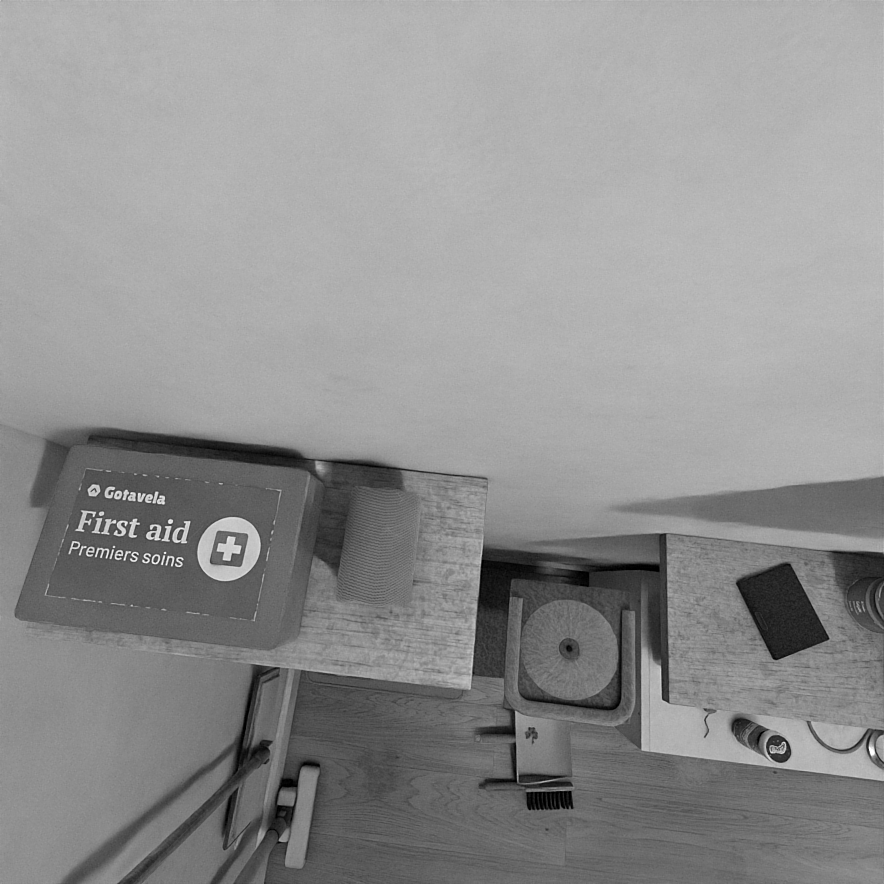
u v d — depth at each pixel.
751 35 0.079
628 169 0.106
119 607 0.348
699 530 0.585
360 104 0.098
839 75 0.083
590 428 0.273
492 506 0.585
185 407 0.323
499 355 0.199
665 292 0.146
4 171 0.128
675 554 0.626
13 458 0.459
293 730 1.471
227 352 0.227
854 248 0.121
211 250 0.152
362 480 0.430
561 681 1.016
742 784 1.432
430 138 0.104
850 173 0.101
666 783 1.433
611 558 1.144
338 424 0.321
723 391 0.208
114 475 0.375
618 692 1.015
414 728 1.473
